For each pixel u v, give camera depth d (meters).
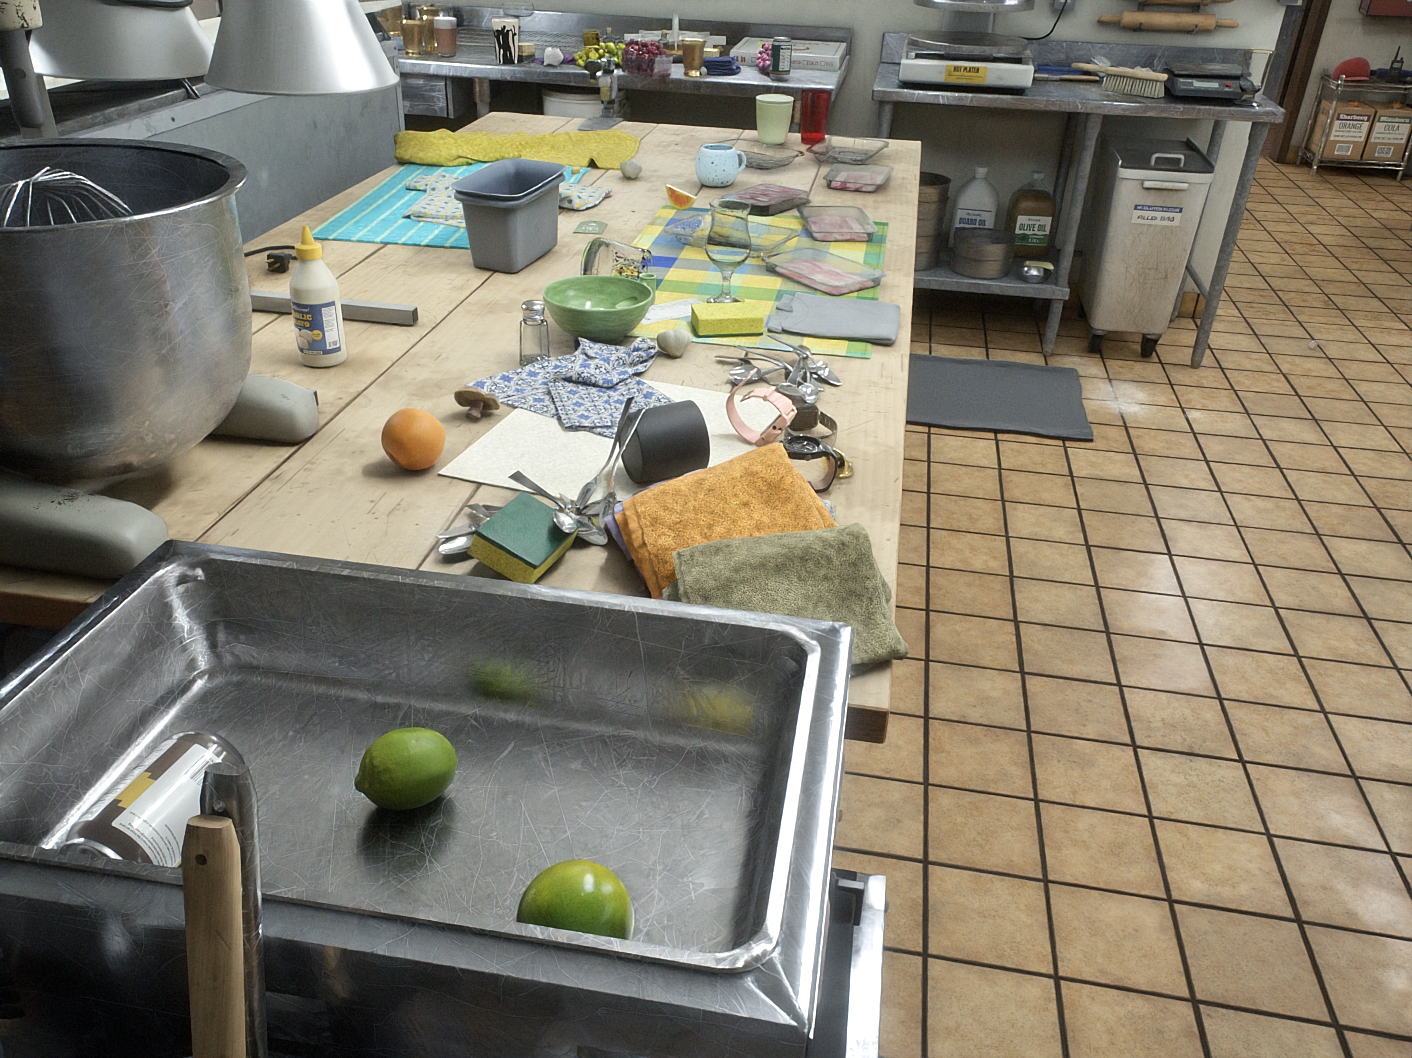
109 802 0.741
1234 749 2.299
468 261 2.033
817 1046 0.880
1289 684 2.492
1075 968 1.825
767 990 0.600
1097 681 2.478
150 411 1.119
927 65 3.781
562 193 2.334
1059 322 4.473
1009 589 2.784
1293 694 2.462
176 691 0.928
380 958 0.612
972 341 4.262
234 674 0.960
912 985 1.786
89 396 1.078
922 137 4.412
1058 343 4.270
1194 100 3.742
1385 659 2.586
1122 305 4.034
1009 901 1.938
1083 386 3.916
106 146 1.274
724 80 3.709
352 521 1.229
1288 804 2.168
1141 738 2.317
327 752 0.886
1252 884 1.992
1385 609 2.764
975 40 3.877
